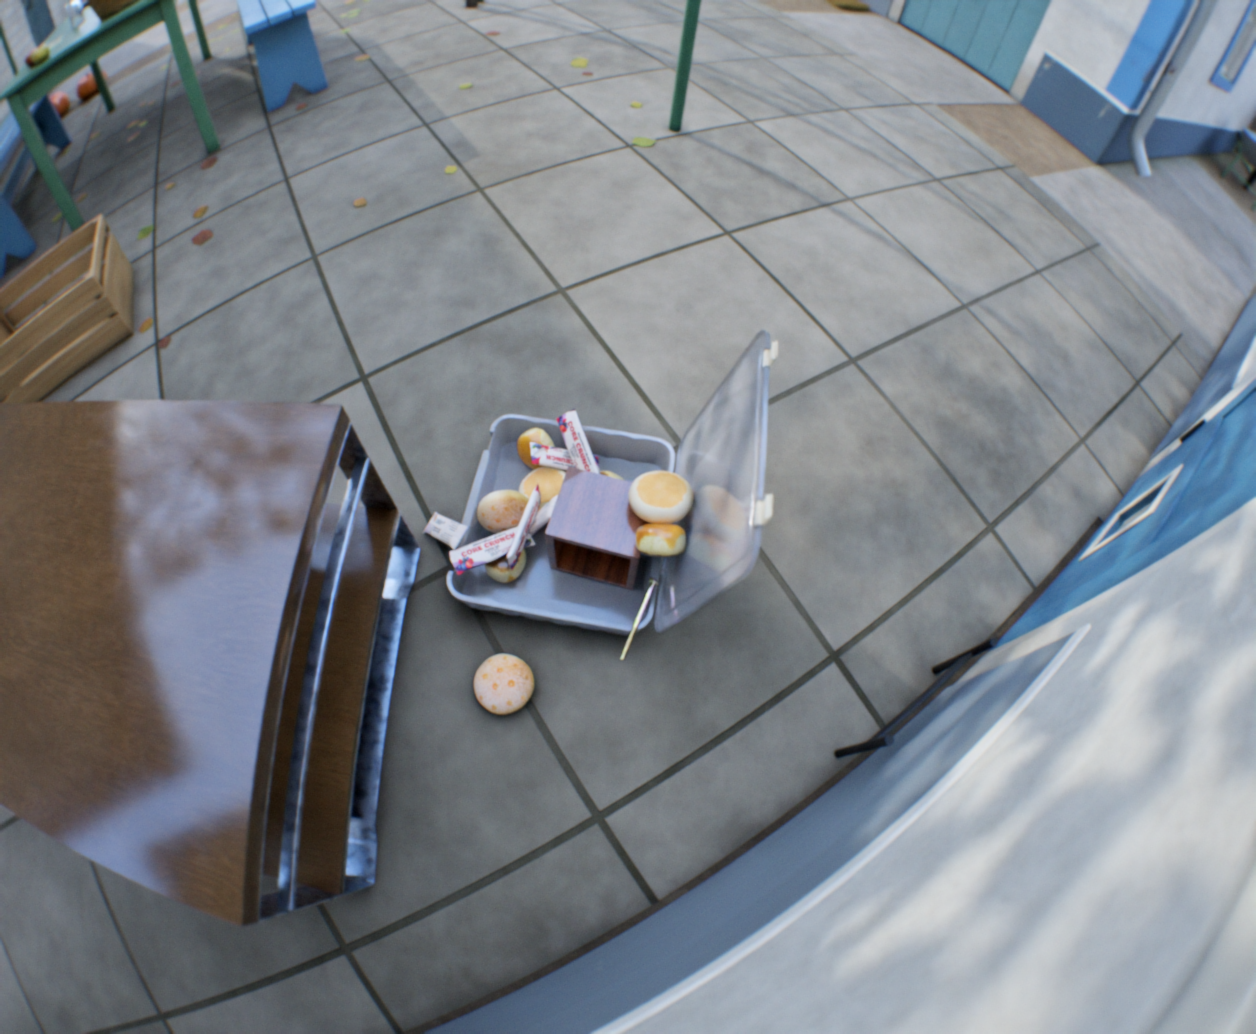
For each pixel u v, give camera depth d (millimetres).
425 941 796
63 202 1311
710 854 906
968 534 1206
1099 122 2129
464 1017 734
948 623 1115
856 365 1373
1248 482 539
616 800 933
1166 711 345
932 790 608
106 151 1719
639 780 950
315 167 1583
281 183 1544
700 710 1009
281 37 1532
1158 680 399
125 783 465
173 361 1222
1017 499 1261
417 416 1205
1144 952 165
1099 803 323
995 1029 196
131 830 444
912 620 1111
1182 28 1434
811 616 1098
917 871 452
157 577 569
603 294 1392
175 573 575
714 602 1094
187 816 466
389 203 1503
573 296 1381
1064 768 417
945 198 1785
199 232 1433
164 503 609
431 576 1065
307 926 774
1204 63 1843
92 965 619
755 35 2292
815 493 1211
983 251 1672
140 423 652
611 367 1298
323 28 2196
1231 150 4075
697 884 886
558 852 888
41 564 548
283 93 1743
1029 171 2048
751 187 1651
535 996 703
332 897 659
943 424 1327
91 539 575
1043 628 901
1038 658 757
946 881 396
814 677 1050
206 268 1367
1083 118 2199
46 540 563
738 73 2041
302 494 633
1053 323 1567
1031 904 281
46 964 574
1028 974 220
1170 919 169
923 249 1621
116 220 1476
